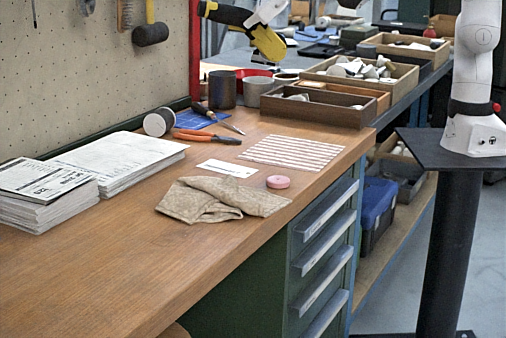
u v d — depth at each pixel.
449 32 3.198
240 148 1.611
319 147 1.624
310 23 3.977
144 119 1.676
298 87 1.957
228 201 1.245
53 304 0.940
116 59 1.665
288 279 1.484
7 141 1.379
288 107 1.829
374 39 2.762
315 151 1.595
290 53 2.765
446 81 3.787
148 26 1.688
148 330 0.925
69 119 1.548
